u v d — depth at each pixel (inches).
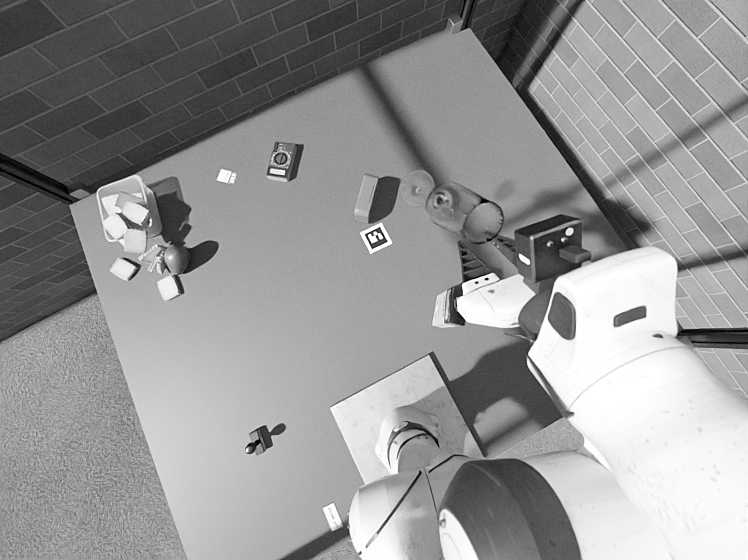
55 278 57.89
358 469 29.92
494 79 38.65
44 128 34.71
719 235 46.29
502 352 31.98
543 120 64.89
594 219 34.79
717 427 5.30
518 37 60.38
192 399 31.38
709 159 42.86
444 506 7.58
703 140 42.42
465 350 32.06
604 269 6.61
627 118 49.91
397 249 34.33
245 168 36.54
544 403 30.93
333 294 33.39
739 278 46.64
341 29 42.51
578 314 6.70
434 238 34.54
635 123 49.20
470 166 36.27
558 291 7.15
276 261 34.20
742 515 4.63
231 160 36.77
